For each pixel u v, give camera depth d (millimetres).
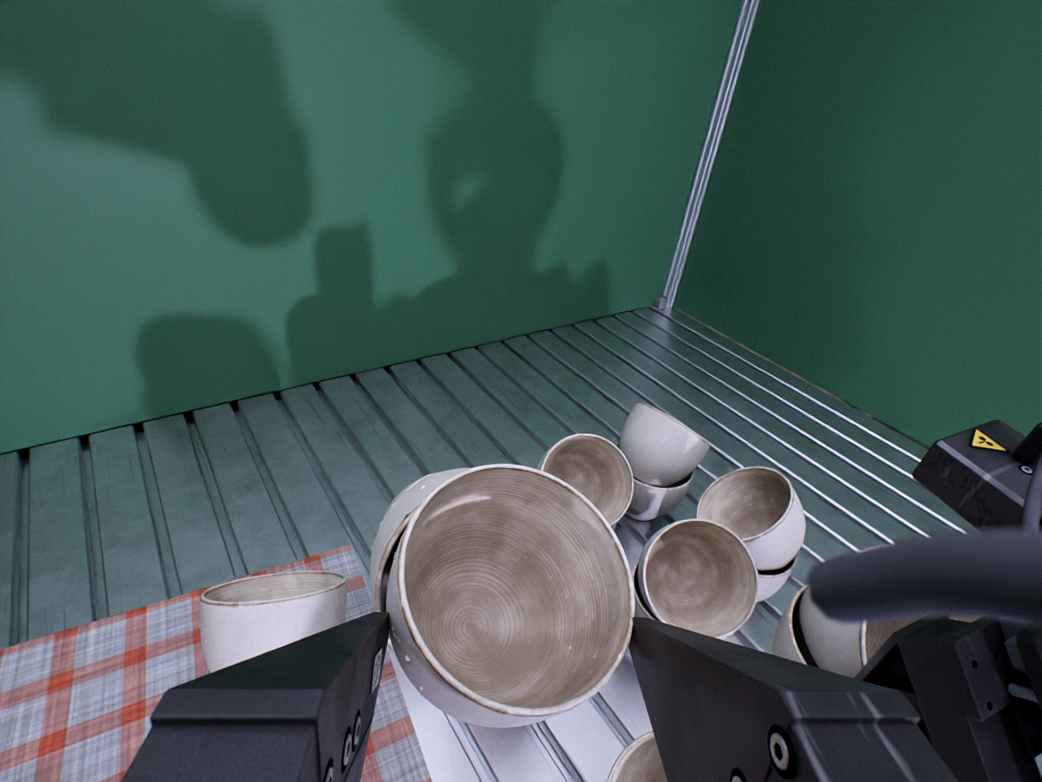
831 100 767
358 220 646
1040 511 200
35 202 473
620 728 411
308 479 576
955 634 196
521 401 744
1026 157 620
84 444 631
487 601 233
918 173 705
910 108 696
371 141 609
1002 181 642
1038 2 584
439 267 744
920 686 206
